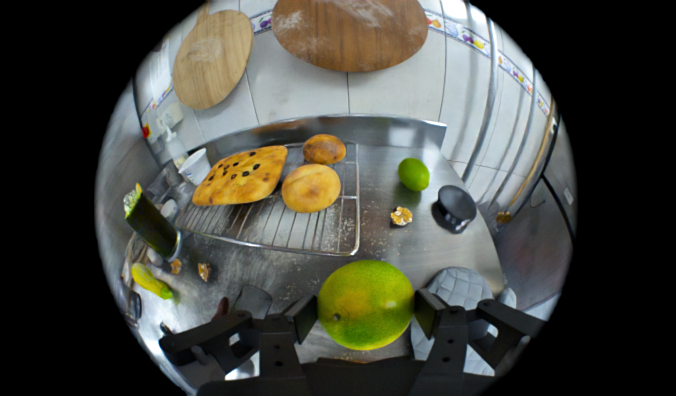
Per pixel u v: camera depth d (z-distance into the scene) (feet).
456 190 0.783
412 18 0.353
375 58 0.689
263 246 0.607
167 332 0.225
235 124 1.222
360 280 0.270
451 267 0.506
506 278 1.747
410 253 0.638
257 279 0.595
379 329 0.205
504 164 1.218
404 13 0.334
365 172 1.035
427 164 1.080
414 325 0.385
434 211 0.779
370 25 0.483
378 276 0.269
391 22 0.431
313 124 1.173
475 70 0.572
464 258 0.567
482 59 0.430
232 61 0.624
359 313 0.224
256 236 0.751
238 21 0.328
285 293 0.556
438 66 0.706
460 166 1.426
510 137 0.907
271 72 0.878
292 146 1.334
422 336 0.334
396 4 0.277
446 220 0.730
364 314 0.220
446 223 0.717
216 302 0.491
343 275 0.294
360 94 1.043
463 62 0.571
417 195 0.868
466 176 1.290
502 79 0.454
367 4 0.327
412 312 0.245
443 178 0.963
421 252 0.633
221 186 0.795
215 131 1.247
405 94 0.986
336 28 0.524
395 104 1.071
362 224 0.766
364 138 1.247
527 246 1.291
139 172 0.883
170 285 0.482
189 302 0.450
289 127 1.191
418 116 1.115
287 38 0.568
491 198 1.725
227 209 0.898
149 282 0.331
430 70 0.760
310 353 0.382
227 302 0.476
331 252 0.580
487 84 0.615
